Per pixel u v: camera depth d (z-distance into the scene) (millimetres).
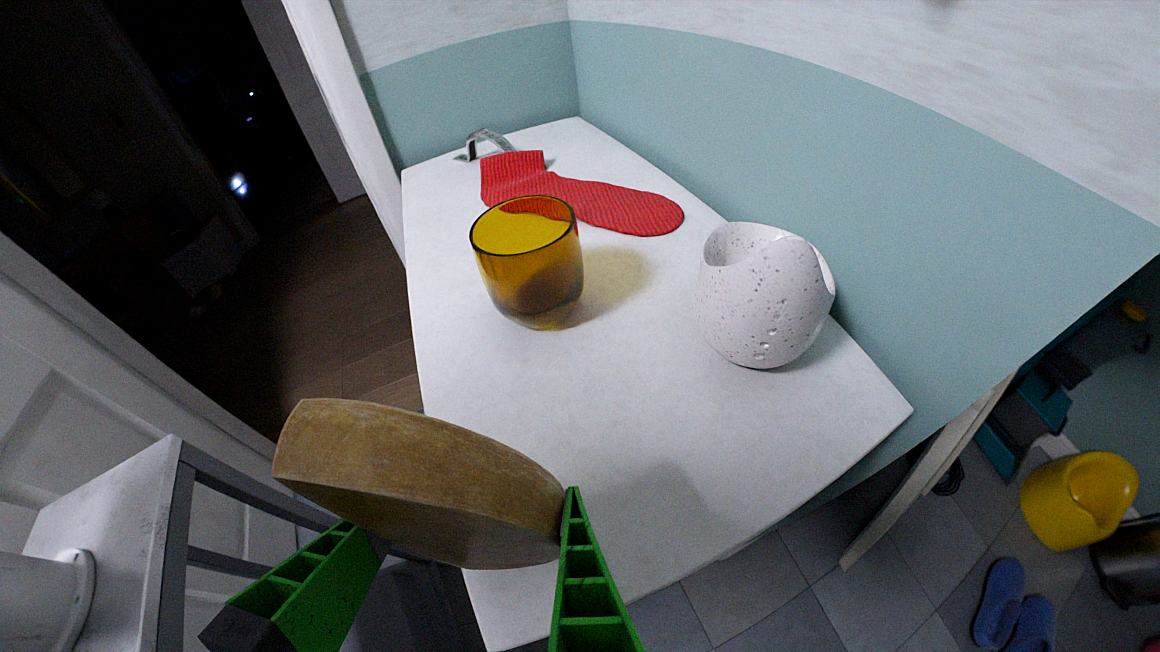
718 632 713
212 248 1937
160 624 160
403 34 426
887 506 544
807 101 219
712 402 242
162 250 1846
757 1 204
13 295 311
